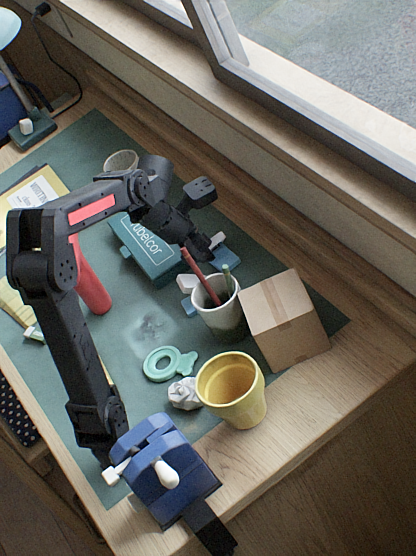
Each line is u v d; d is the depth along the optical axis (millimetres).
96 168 2043
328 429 1369
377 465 1527
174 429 1303
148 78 1865
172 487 1222
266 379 1470
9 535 2411
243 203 1778
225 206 1792
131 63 1905
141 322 1663
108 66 2110
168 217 1538
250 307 1443
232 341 1539
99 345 1664
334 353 1454
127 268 1777
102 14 1926
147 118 2026
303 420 1391
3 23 1717
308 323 1409
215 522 1323
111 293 1746
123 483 1438
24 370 1694
